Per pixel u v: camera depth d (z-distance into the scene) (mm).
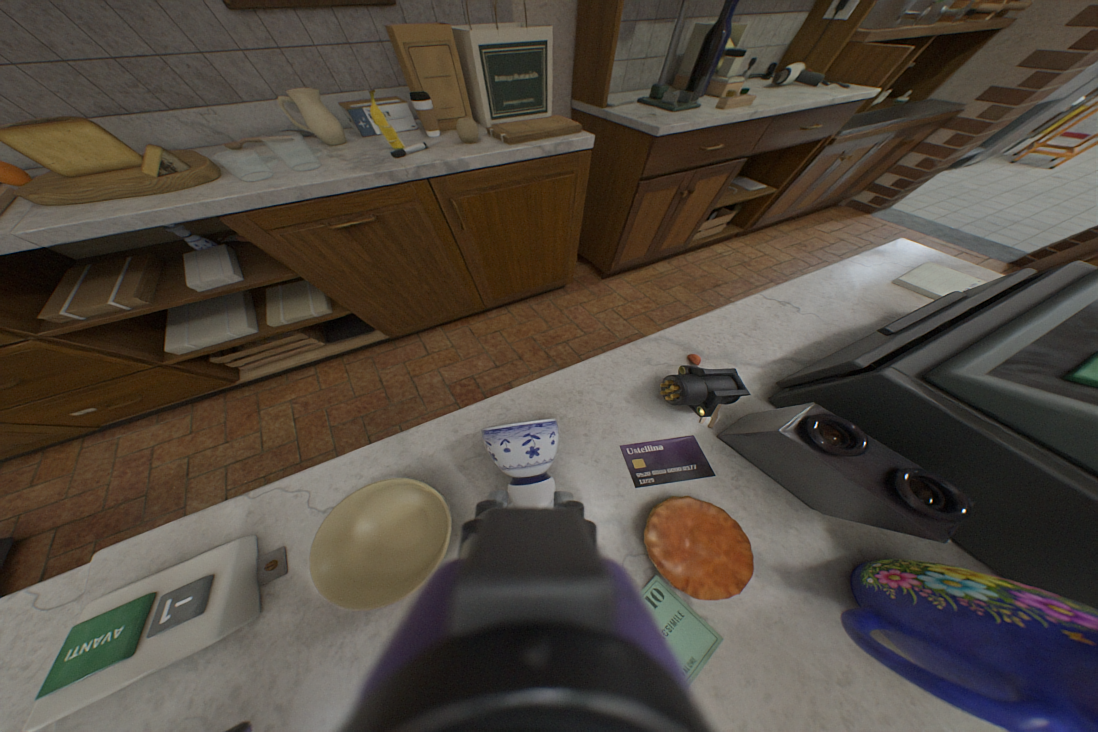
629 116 927
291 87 761
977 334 195
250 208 633
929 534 148
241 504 224
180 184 613
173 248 926
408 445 252
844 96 1076
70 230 545
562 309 1565
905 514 153
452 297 1225
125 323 903
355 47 745
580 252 1718
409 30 647
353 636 178
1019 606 126
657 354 311
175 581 181
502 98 807
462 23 786
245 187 624
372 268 917
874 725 155
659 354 311
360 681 167
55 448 1114
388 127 712
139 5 578
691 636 176
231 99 737
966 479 173
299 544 208
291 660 172
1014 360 158
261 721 158
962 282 367
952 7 1218
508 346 1406
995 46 1431
